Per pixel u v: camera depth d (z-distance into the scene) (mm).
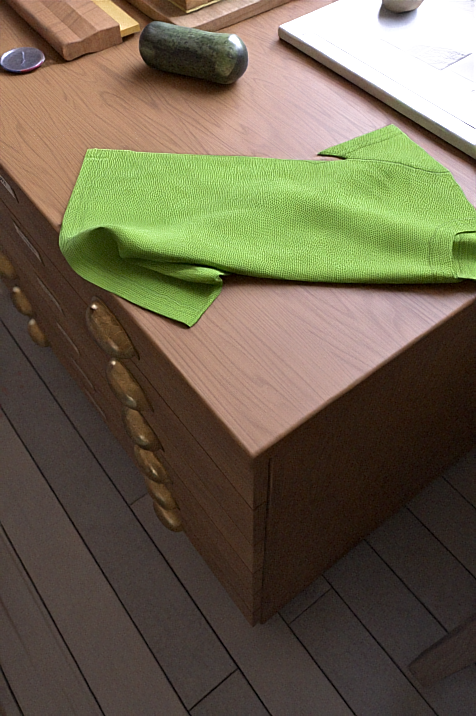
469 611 1180
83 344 952
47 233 716
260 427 473
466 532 1269
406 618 1174
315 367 505
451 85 711
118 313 572
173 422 690
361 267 558
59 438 1414
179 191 633
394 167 634
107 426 1299
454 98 696
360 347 516
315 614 1181
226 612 1186
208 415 495
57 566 1244
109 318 652
